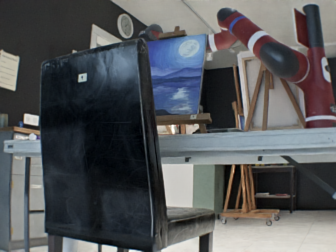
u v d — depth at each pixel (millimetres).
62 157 1063
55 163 1082
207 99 6952
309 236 3197
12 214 2314
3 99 2774
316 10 1425
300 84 1447
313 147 1045
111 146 967
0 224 2335
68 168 1052
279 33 5060
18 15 2922
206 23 4829
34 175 2562
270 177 6163
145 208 924
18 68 2930
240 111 4717
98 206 1001
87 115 1007
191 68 1434
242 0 4132
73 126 1035
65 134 1053
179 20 4804
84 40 3760
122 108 949
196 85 1387
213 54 6148
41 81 1115
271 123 1714
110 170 972
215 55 6196
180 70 1452
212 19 4730
